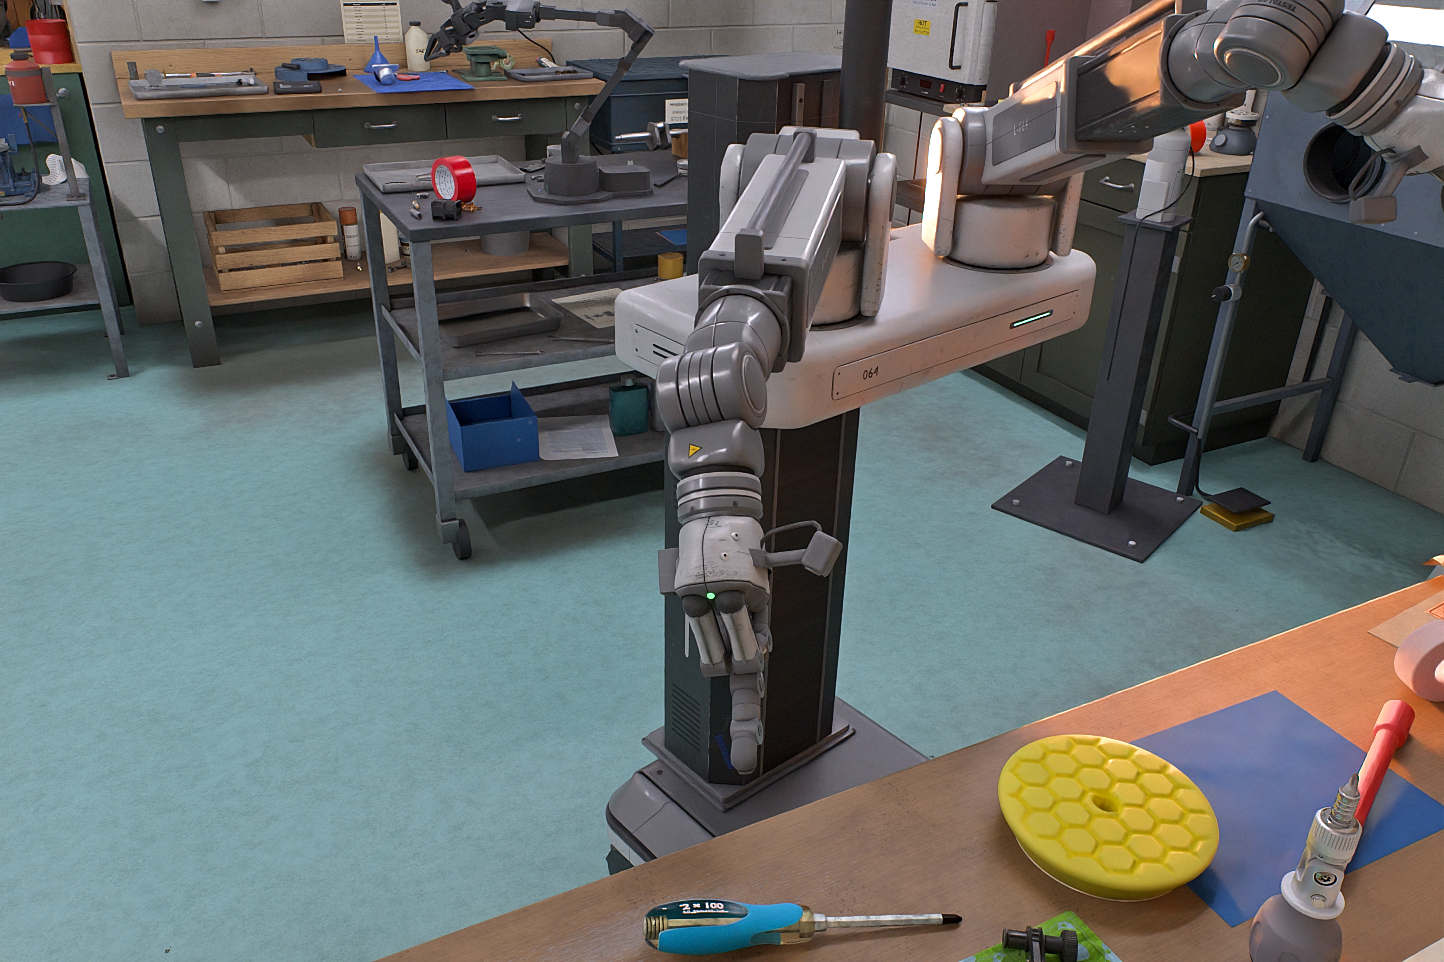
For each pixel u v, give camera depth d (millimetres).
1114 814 784
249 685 2364
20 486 3124
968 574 2824
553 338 2871
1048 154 1119
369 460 3317
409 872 1921
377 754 2183
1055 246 1388
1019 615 2665
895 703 2359
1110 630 2618
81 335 4187
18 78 3375
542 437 3101
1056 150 1097
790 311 901
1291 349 3463
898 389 1225
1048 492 3206
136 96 3507
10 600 2625
